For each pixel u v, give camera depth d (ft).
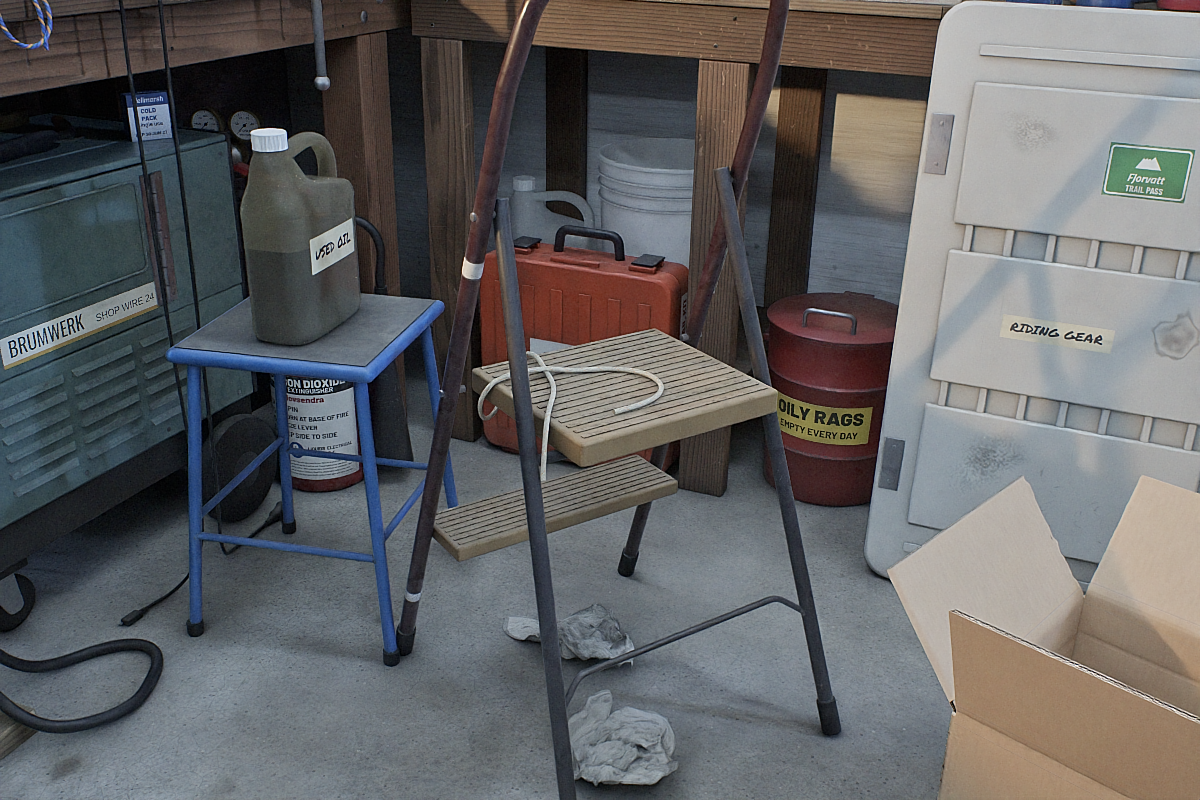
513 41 3.908
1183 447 5.741
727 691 5.642
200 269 6.484
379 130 7.173
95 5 4.985
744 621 6.180
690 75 8.394
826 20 6.099
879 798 5.001
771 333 7.241
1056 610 4.639
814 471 7.254
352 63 6.880
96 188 5.717
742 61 6.356
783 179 8.237
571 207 8.995
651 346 5.254
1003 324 5.912
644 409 4.634
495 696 5.572
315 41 5.965
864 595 6.429
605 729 5.327
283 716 5.409
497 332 7.574
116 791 4.948
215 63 8.997
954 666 3.917
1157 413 5.732
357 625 6.076
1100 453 5.888
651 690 5.637
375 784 5.017
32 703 5.457
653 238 7.563
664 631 6.083
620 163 7.470
